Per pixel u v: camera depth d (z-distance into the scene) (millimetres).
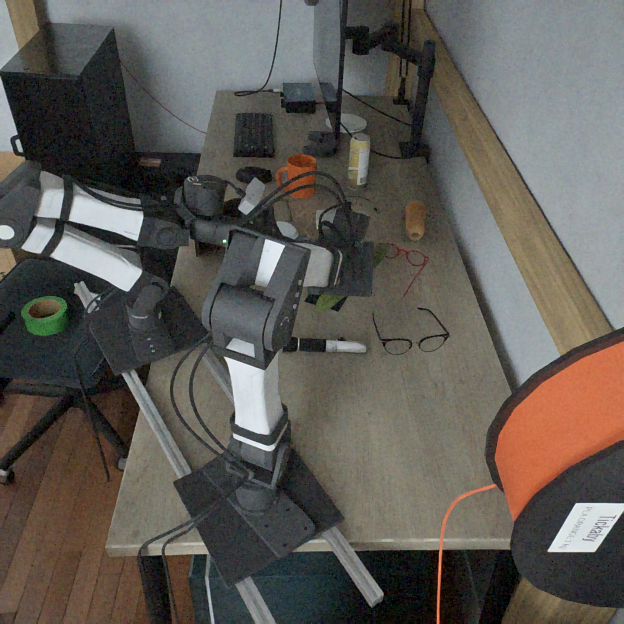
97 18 2227
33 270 1871
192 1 2202
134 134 2501
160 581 1050
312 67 2361
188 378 1189
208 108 2445
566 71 1064
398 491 1017
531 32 1218
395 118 2090
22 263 1908
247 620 1263
